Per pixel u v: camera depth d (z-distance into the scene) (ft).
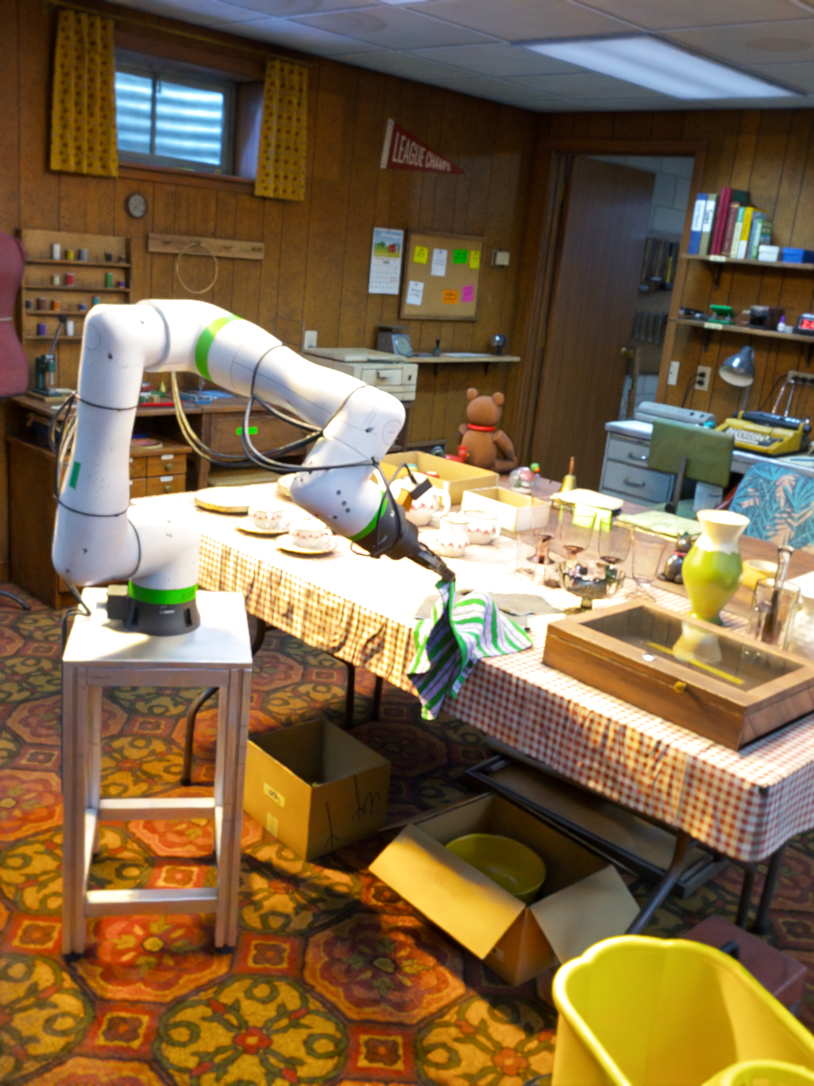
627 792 5.512
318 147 15.281
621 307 20.776
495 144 17.865
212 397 13.980
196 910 6.909
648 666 5.620
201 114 15.446
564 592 7.561
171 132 15.507
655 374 23.434
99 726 7.622
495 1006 6.821
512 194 18.504
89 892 6.834
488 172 17.927
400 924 7.546
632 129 17.145
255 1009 6.585
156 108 14.051
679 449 13.787
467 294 18.301
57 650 11.630
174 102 14.240
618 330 20.917
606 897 7.180
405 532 5.733
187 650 6.527
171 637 6.705
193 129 15.515
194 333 5.991
